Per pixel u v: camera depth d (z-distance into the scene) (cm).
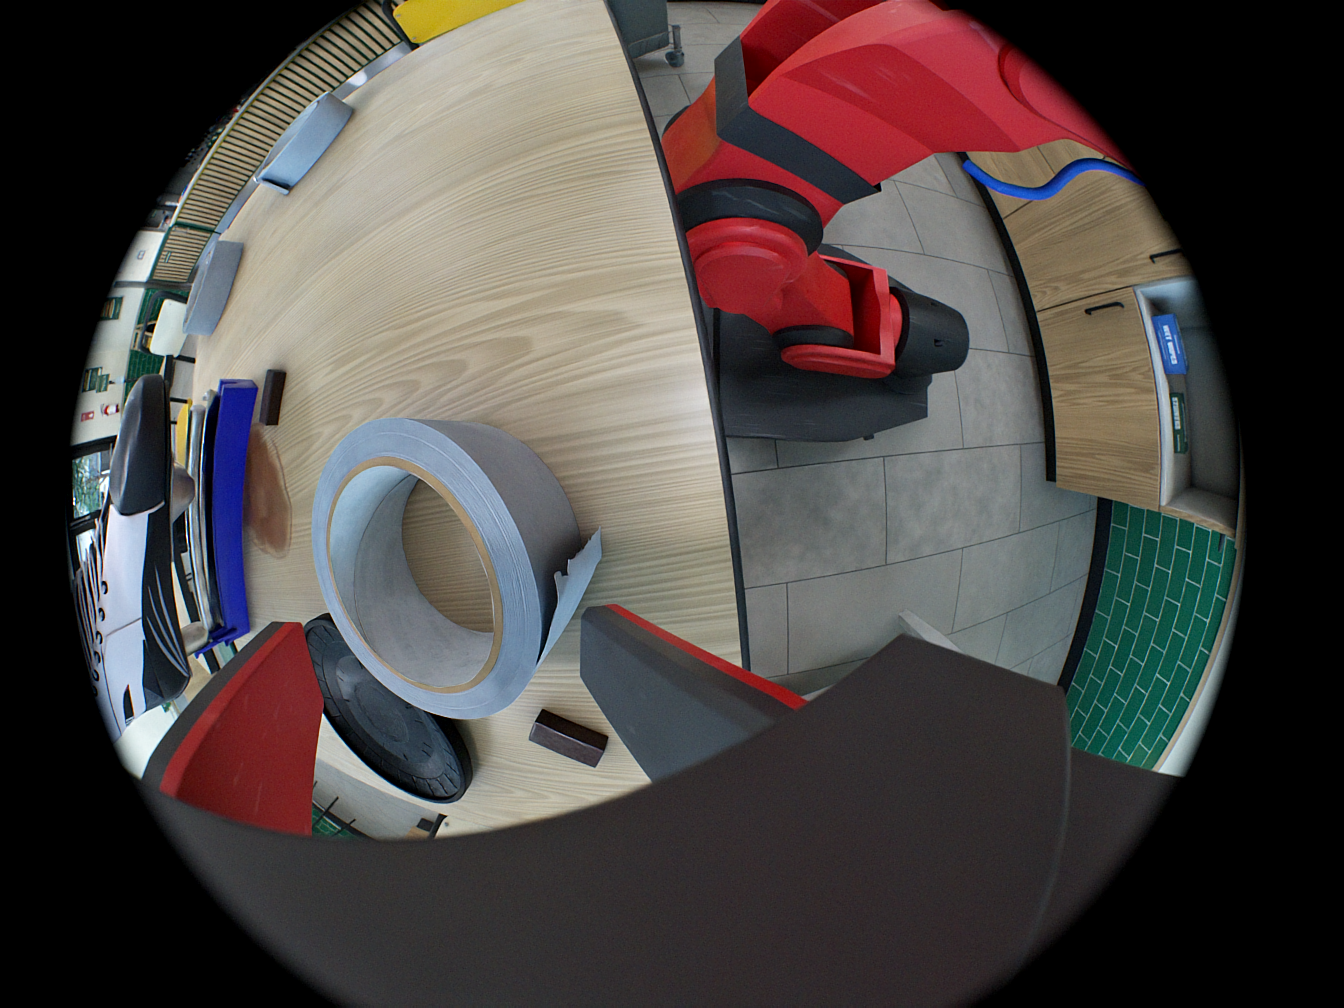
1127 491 34.8
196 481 10.7
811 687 95.5
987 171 42.3
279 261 12.2
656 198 10.8
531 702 15.5
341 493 9.5
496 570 9.4
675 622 14.0
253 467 15.3
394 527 13.9
